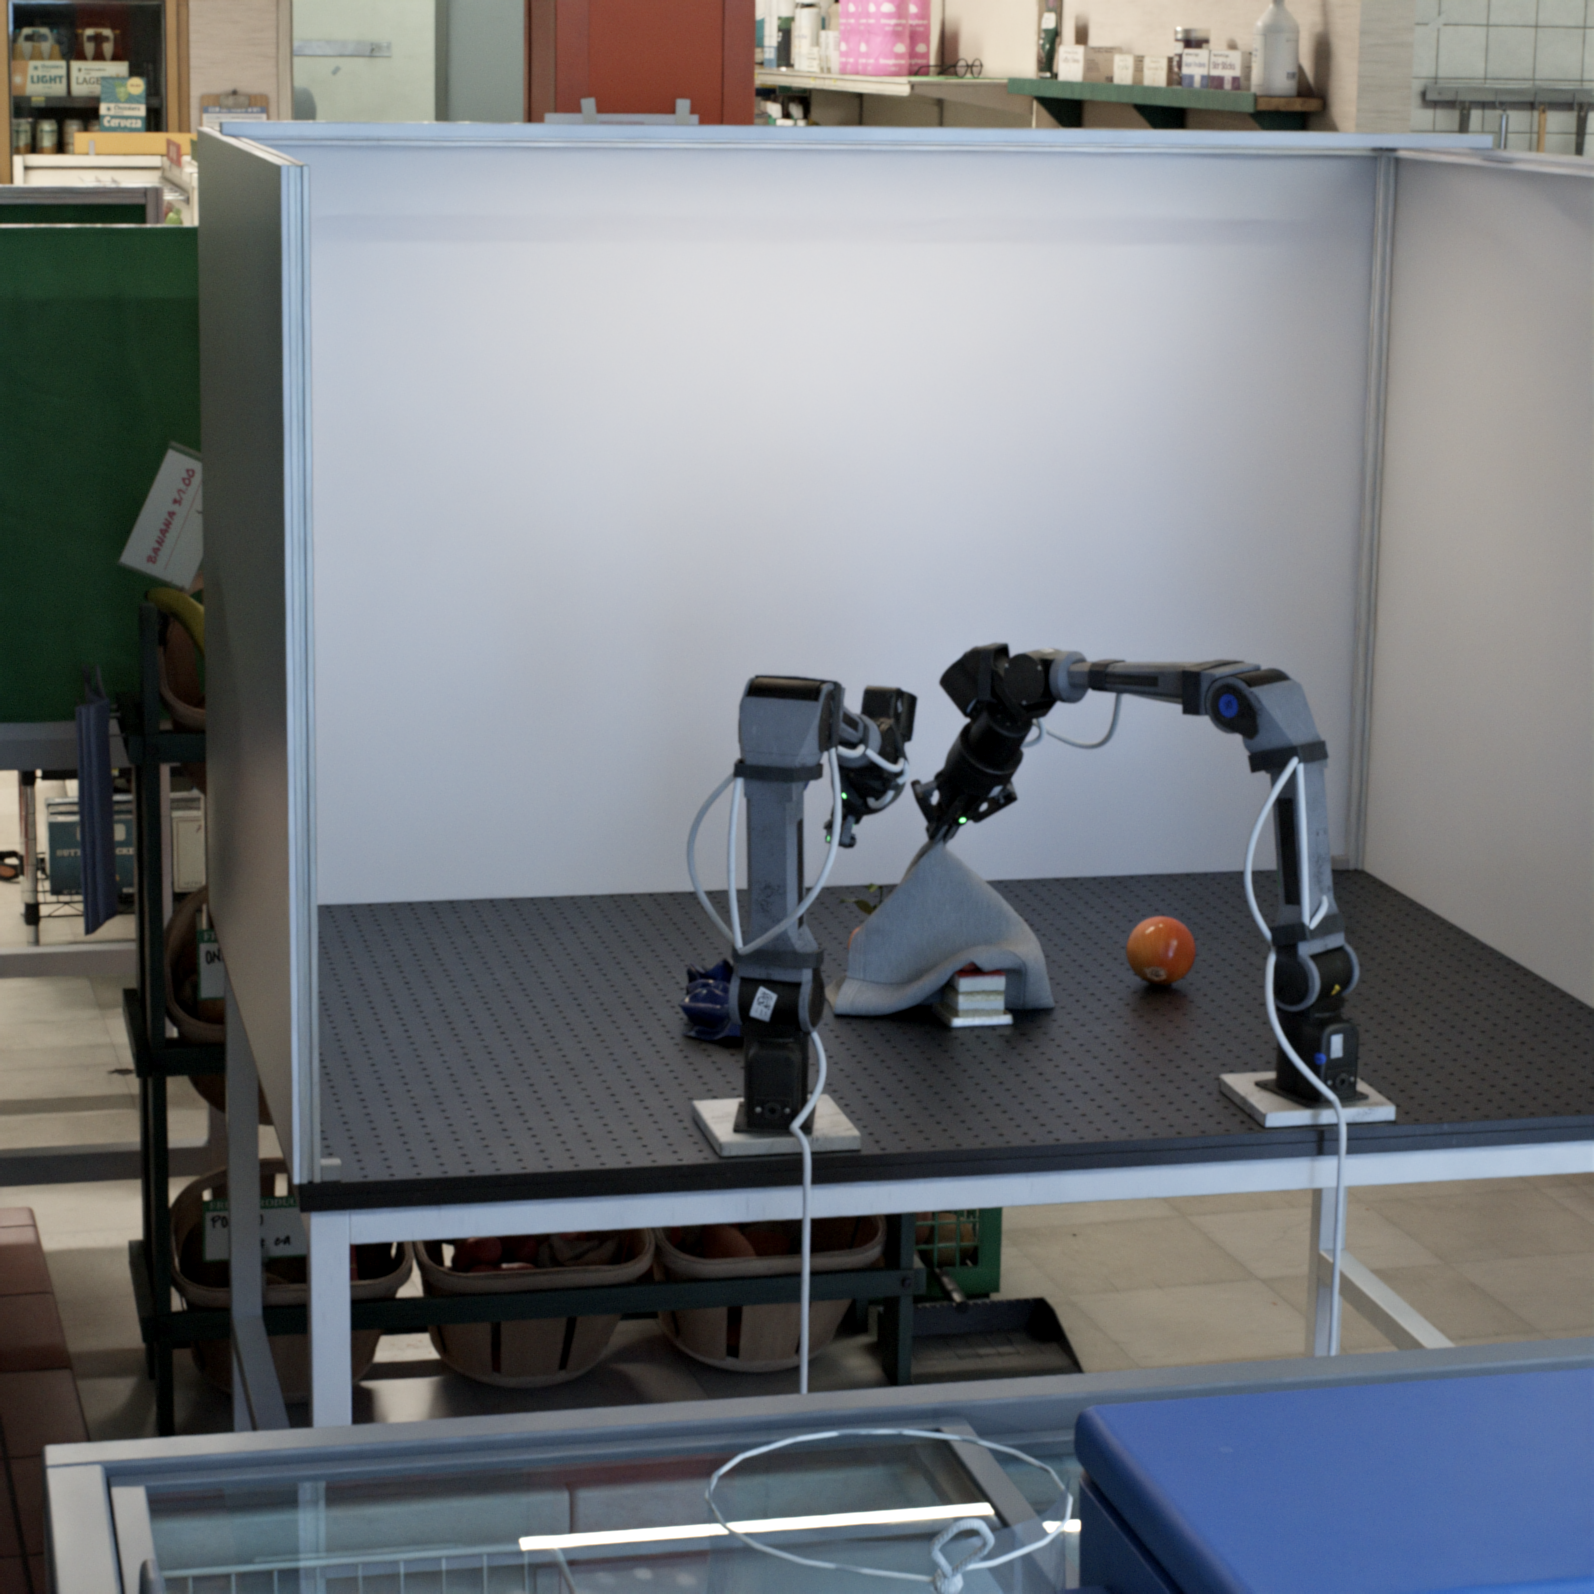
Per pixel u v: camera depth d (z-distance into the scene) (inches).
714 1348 197.18
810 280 178.80
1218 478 185.61
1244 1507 68.20
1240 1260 218.19
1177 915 180.52
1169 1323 207.35
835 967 169.46
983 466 182.70
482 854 180.96
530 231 175.24
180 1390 194.60
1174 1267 216.78
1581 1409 73.33
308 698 133.00
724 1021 157.53
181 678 189.33
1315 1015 146.84
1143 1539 69.21
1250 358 184.70
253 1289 180.92
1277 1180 146.14
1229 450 185.44
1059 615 185.19
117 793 315.03
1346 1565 65.67
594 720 180.85
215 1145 207.87
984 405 182.07
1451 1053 156.82
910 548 182.71
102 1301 207.85
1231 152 181.46
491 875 181.28
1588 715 163.98
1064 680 152.79
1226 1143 144.83
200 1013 184.67
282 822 136.19
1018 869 187.48
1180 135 168.59
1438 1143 146.98
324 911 178.39
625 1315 203.00
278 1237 185.51
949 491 182.56
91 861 181.97
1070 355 182.54
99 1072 252.87
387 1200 137.54
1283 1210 227.60
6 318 194.97
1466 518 176.54
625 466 178.61
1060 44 362.47
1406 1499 68.68
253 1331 178.98
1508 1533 67.18
